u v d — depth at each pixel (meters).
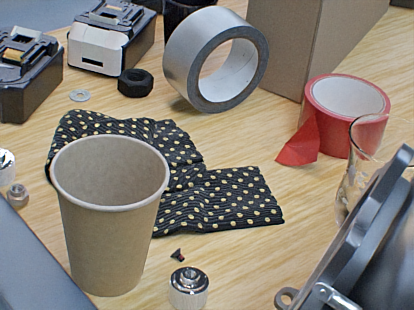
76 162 0.621
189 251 0.687
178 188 0.740
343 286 0.497
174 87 0.848
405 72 0.987
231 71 0.883
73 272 0.633
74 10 1.029
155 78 0.908
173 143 0.795
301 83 0.880
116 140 0.625
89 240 0.586
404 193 0.524
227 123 0.850
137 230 0.587
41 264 0.658
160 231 0.694
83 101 0.853
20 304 0.620
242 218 0.721
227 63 0.890
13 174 0.733
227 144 0.820
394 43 1.048
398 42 1.052
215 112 0.860
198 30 0.806
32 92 0.808
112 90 0.879
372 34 1.061
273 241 0.709
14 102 0.791
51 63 0.833
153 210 0.590
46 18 1.004
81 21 0.878
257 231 0.718
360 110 0.873
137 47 0.910
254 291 0.657
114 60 0.875
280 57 0.876
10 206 0.711
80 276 0.624
